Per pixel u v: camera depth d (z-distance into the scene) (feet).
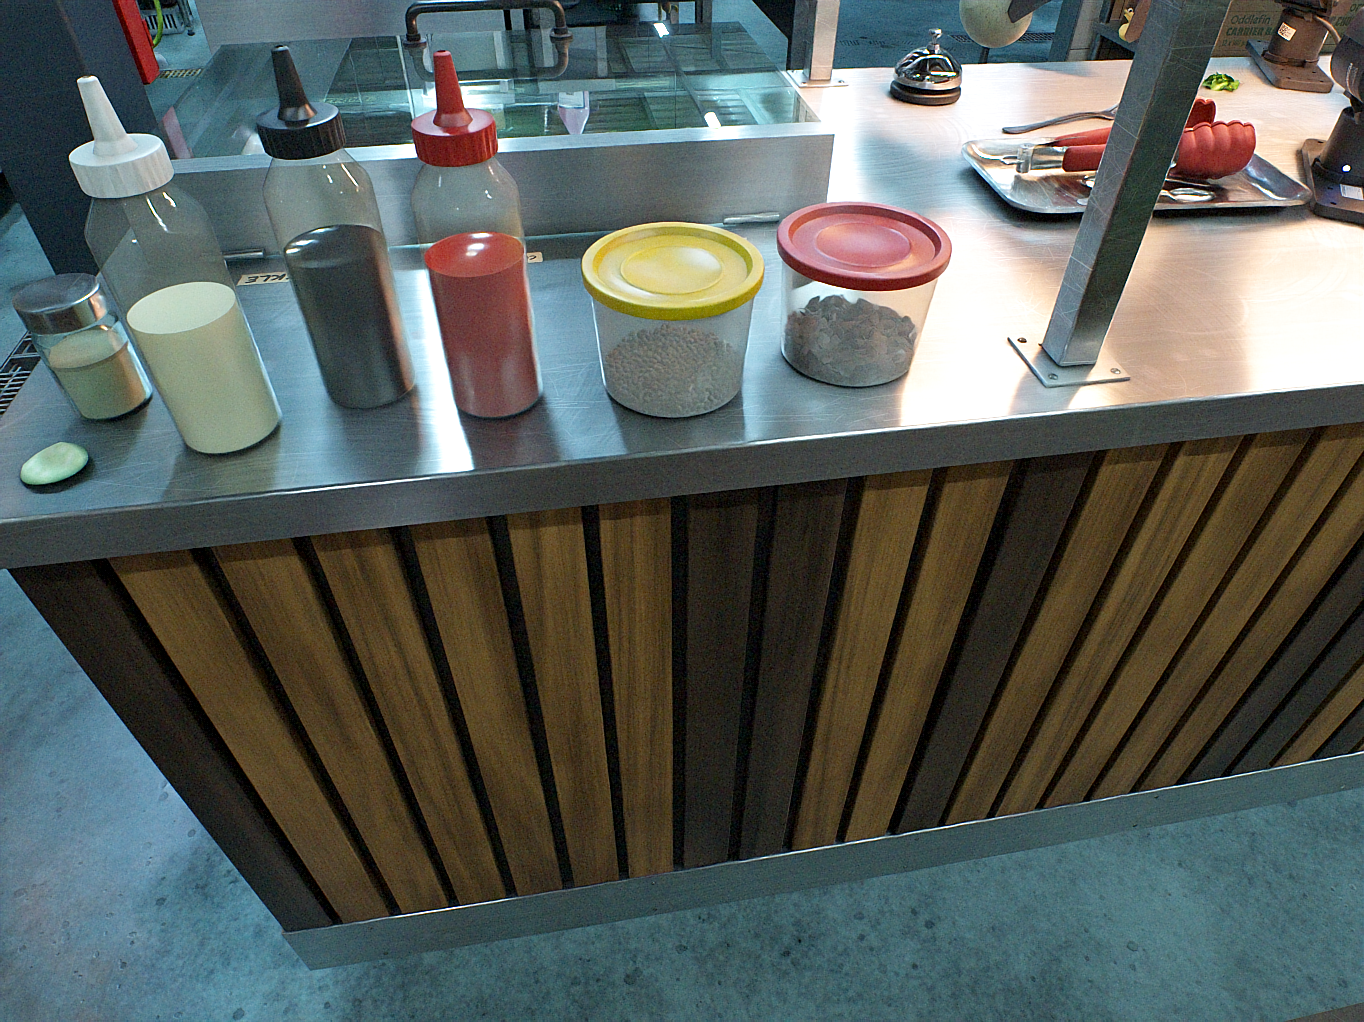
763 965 3.819
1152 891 4.064
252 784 2.419
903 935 3.917
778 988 3.750
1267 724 3.290
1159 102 1.601
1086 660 2.722
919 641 2.496
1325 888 4.069
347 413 1.871
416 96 3.402
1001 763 3.097
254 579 1.903
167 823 4.274
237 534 1.734
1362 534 2.568
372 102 3.349
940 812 3.277
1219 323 2.180
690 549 2.076
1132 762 3.281
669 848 3.100
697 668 2.401
